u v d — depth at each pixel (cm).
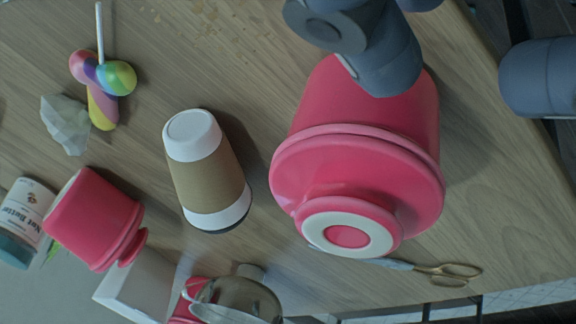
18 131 47.5
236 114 35.1
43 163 52.3
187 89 34.2
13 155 53.3
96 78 32.6
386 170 21.2
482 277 46.4
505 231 38.3
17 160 54.1
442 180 22.3
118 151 44.6
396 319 276.4
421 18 24.0
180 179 34.6
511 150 30.1
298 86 31.0
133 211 48.1
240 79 31.9
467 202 36.4
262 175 41.1
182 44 30.5
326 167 22.1
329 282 57.4
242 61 30.4
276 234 50.0
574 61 7.3
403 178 21.4
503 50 105.7
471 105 28.0
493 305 226.5
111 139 43.1
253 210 46.9
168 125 34.0
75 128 37.5
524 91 8.4
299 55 28.7
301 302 66.6
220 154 34.1
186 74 32.9
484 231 39.1
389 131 21.0
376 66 8.1
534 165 30.6
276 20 26.9
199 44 30.1
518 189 33.2
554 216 34.6
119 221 46.2
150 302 61.7
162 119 38.2
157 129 39.6
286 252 53.2
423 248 44.4
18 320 208.7
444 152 32.3
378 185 22.0
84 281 242.5
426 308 161.2
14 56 36.3
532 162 30.4
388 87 8.7
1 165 57.3
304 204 22.4
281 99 32.5
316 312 68.8
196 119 34.0
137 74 34.2
